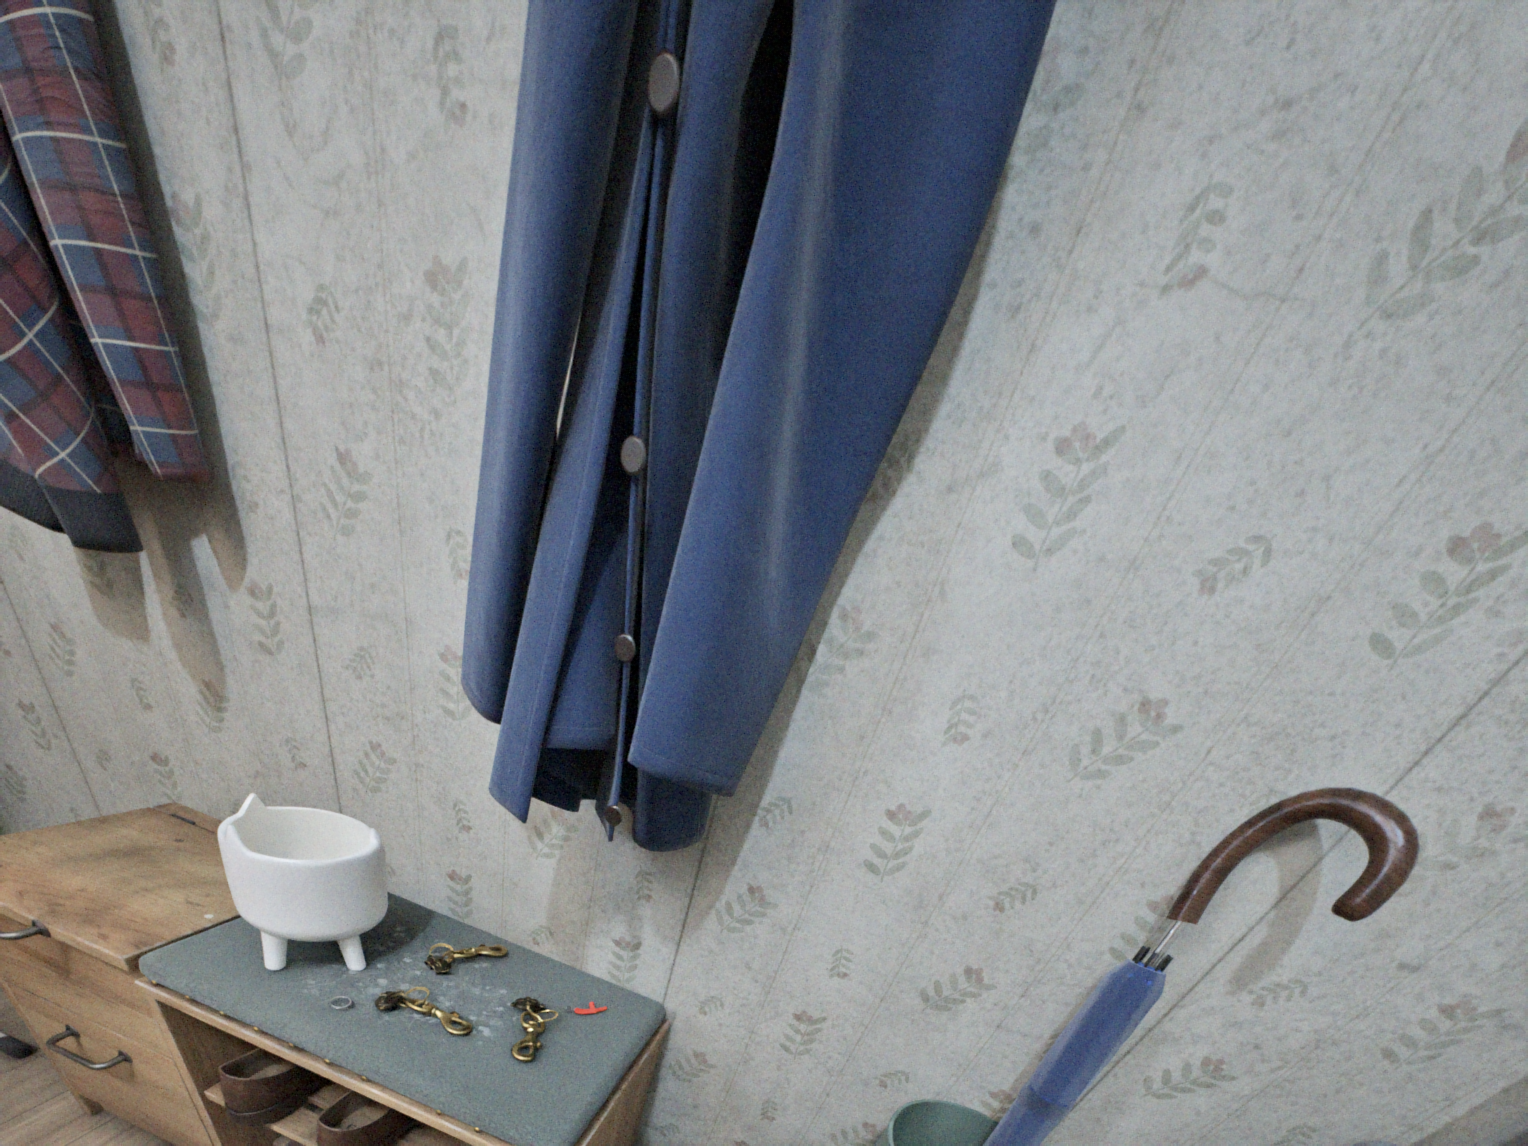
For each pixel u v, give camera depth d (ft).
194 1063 2.384
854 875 2.026
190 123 1.514
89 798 3.158
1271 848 1.607
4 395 1.592
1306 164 1.050
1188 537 1.343
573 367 1.201
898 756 1.781
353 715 2.331
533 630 1.427
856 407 1.279
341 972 2.160
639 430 1.162
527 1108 1.863
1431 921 1.580
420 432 1.724
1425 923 1.587
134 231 1.540
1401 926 1.608
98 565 2.336
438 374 1.634
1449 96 0.977
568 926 2.563
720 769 1.591
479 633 1.582
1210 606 1.392
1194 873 1.658
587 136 0.921
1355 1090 1.878
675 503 1.286
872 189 1.098
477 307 1.528
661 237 1.042
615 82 0.905
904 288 1.150
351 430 1.780
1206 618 1.405
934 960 2.100
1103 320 1.216
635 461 1.182
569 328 1.101
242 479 1.967
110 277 1.553
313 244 1.567
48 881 2.183
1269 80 1.019
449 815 2.445
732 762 1.610
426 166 1.416
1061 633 1.505
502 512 1.329
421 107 1.365
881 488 1.466
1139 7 1.021
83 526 1.811
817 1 0.881
